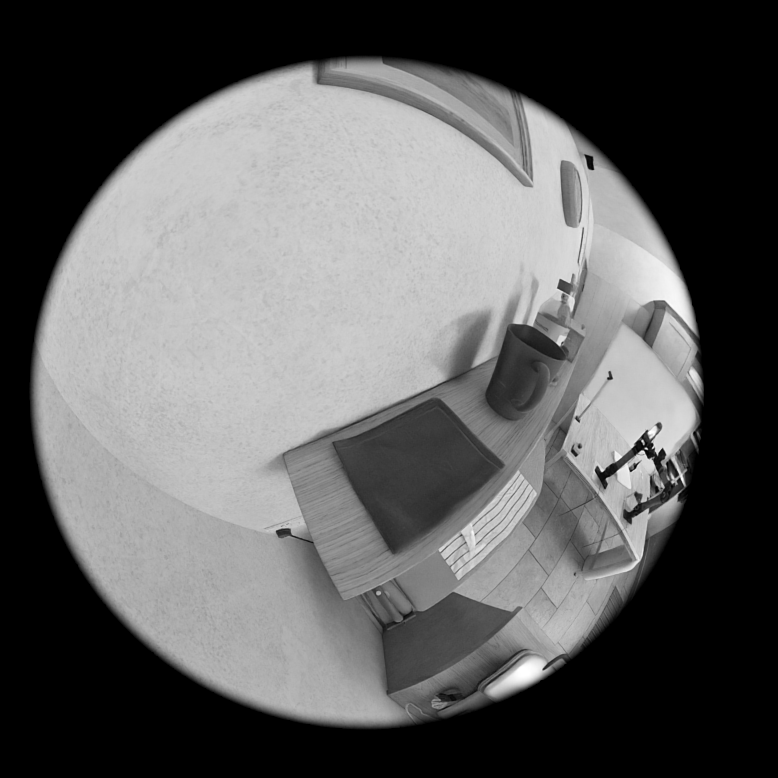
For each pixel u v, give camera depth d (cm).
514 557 85.6
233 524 31.8
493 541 48.2
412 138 6.1
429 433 26.1
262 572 28.7
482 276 22.2
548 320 24.0
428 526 16.4
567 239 27.9
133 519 7.2
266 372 16.7
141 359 8.3
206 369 13.0
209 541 20.4
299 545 63.8
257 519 35.6
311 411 22.9
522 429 25.4
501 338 38.1
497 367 26.5
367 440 25.7
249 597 18.0
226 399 15.8
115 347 5.8
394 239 14.0
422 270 17.6
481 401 30.7
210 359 12.8
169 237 5.0
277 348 15.9
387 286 17.2
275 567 35.7
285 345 16.1
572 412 151.2
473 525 55.2
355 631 38.1
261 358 15.6
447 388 33.5
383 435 26.3
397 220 12.7
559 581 46.1
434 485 20.5
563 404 163.4
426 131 5.3
